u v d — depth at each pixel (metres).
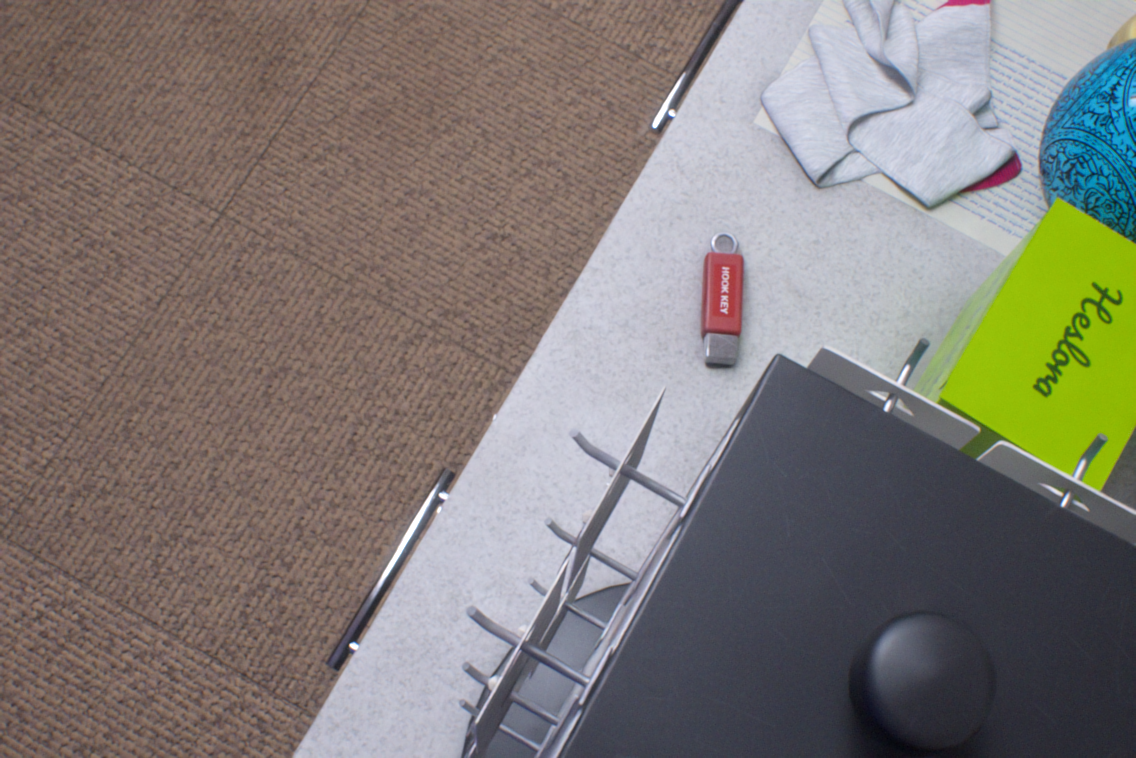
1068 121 1.051
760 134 1.147
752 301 1.107
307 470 1.962
